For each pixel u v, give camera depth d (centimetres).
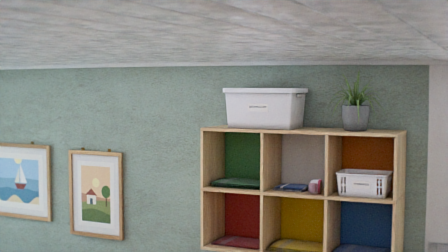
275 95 326.0
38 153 422.3
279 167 351.6
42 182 422.2
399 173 308.8
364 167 335.9
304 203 350.2
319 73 344.4
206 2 105.1
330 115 343.2
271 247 334.9
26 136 427.3
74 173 411.1
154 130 386.9
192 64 372.9
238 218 366.5
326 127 344.4
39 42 199.6
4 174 435.6
